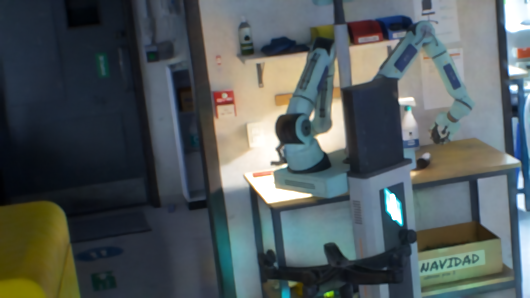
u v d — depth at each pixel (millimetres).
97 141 9026
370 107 5264
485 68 6693
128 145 9090
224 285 6572
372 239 5358
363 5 6441
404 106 6623
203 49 6265
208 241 8272
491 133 6787
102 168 9079
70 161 9009
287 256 6641
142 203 9213
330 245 5080
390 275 4673
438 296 6277
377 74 5682
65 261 4022
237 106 6389
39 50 8781
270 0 6311
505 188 6883
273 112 6445
